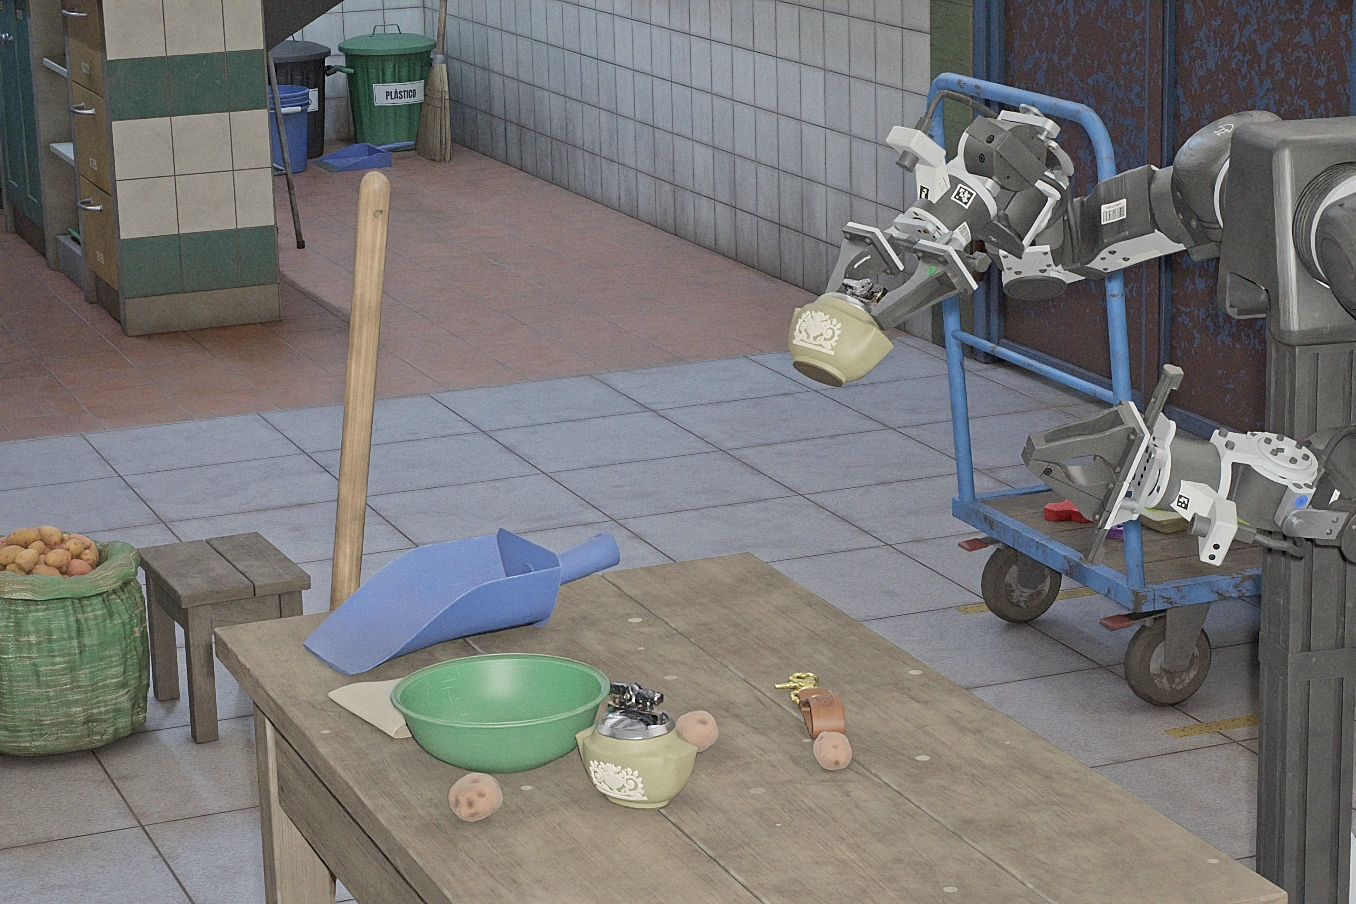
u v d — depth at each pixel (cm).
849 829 219.8
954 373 512.6
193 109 764.9
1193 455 223.9
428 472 633.5
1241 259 248.9
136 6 753.8
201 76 763.8
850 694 248.4
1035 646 511.9
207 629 472.8
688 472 627.8
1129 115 646.3
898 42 737.0
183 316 775.7
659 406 684.2
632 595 276.5
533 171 998.3
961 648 511.9
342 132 1086.7
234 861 428.9
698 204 868.5
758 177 826.1
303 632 268.4
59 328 783.8
